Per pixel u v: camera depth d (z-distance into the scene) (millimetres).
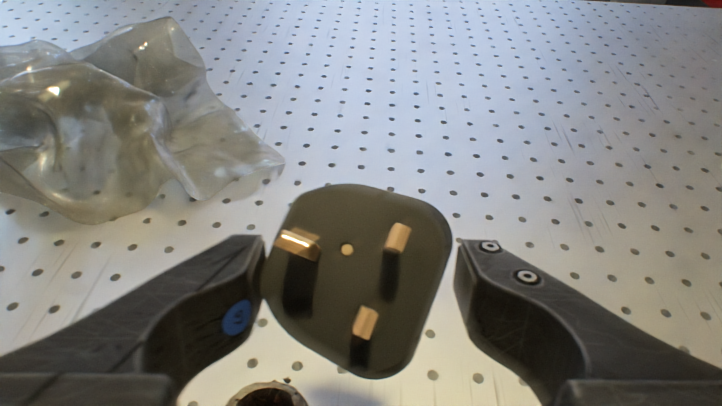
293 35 565
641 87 498
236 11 610
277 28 575
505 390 242
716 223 344
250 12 610
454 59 530
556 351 97
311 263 125
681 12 675
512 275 112
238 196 345
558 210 348
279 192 350
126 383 62
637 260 314
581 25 622
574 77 509
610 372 80
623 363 83
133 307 93
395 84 481
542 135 422
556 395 97
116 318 90
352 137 407
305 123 421
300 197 128
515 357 110
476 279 115
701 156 407
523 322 105
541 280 110
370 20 606
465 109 453
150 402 60
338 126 419
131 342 83
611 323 94
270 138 401
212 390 236
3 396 60
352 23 596
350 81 482
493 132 422
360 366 121
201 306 102
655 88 498
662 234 333
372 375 121
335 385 241
